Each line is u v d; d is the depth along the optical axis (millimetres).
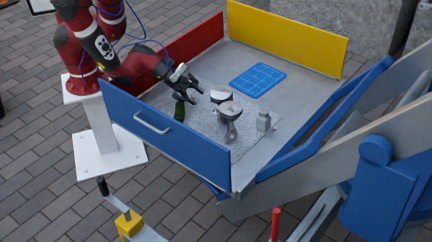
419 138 952
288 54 2012
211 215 1986
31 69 2982
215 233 1912
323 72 1934
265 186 1484
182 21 3411
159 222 1970
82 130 2477
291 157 1287
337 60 1845
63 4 1335
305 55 1947
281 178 1392
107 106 1707
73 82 1965
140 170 2220
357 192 1120
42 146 2390
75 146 2360
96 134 2195
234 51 2121
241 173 1514
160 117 1462
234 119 1517
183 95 1734
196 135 1368
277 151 1560
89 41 1458
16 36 3340
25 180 2205
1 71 2978
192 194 2085
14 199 2114
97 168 2227
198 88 1759
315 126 1958
